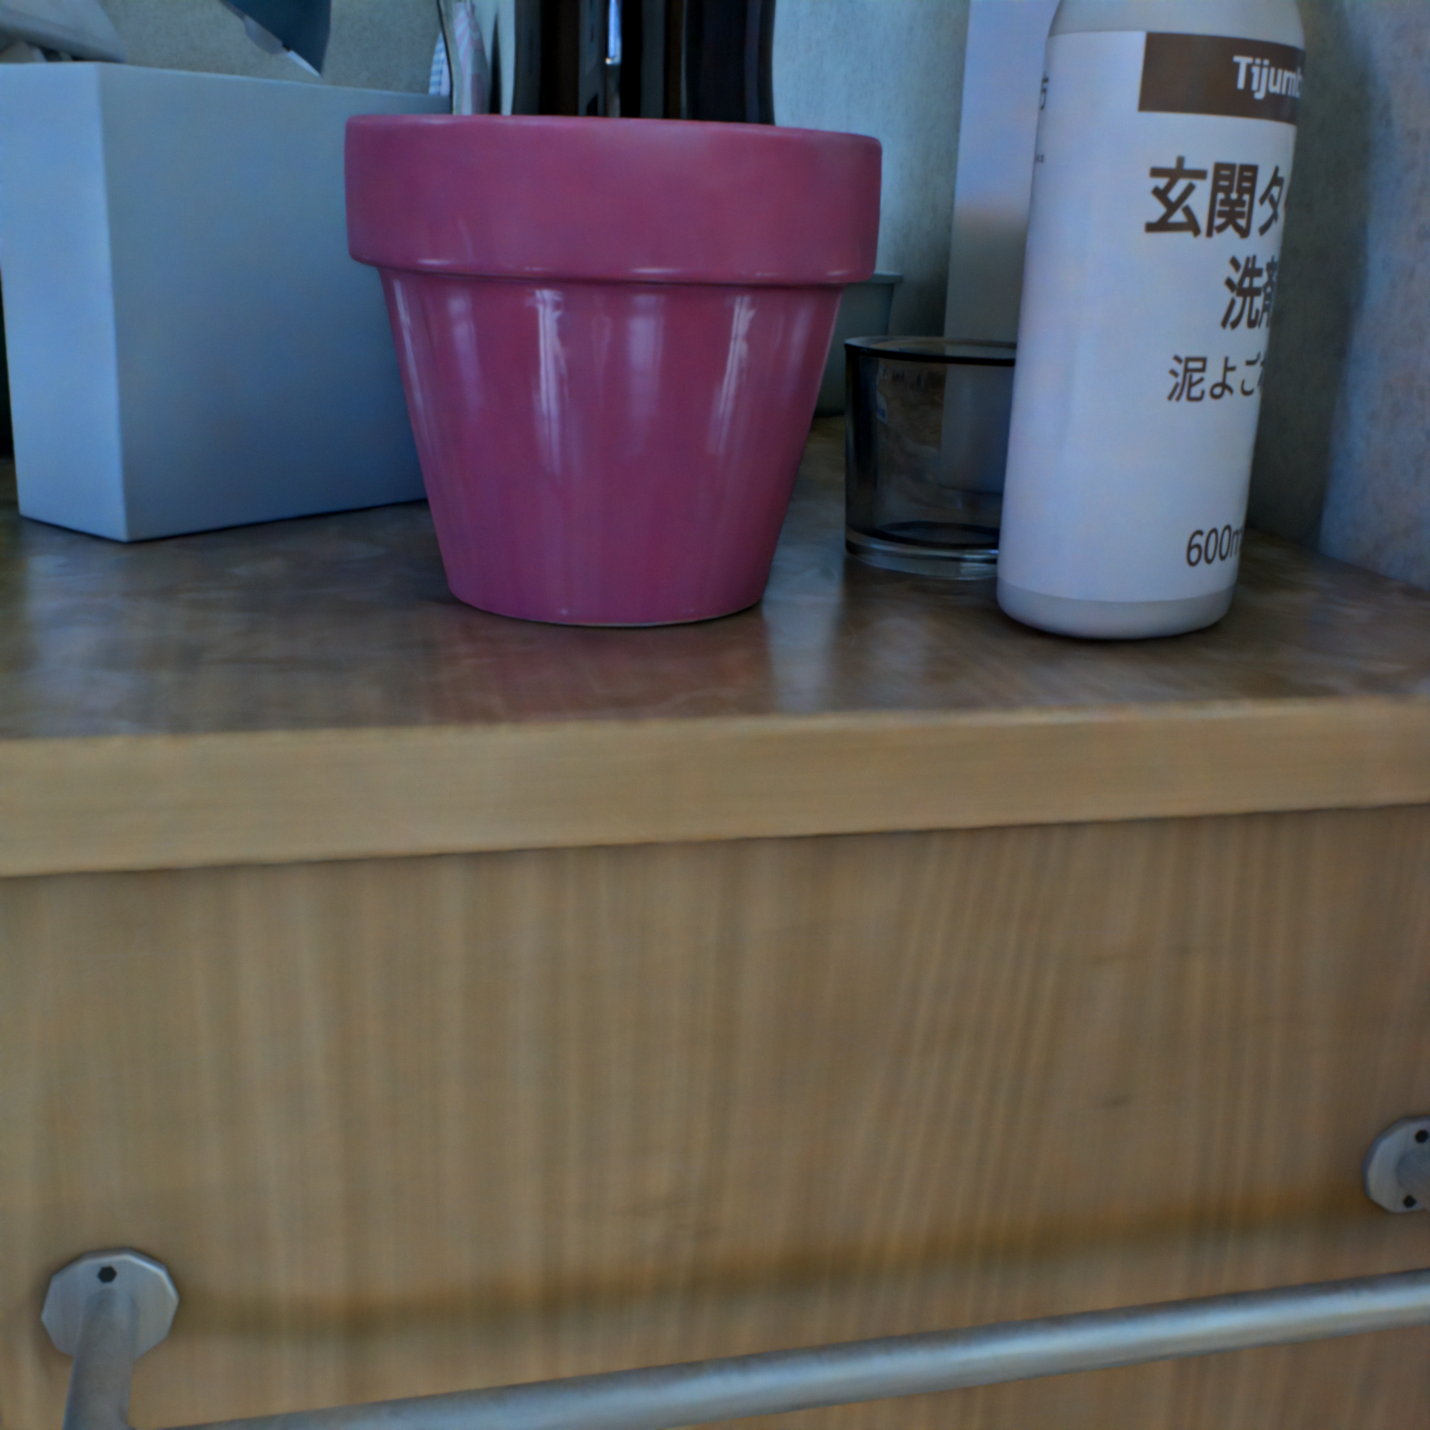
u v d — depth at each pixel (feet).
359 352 1.928
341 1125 1.305
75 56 2.571
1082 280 1.418
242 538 1.796
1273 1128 1.528
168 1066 1.258
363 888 1.254
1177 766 1.352
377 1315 1.361
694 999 1.348
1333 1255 1.589
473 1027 1.308
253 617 1.477
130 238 1.675
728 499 1.470
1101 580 1.478
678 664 1.388
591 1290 1.403
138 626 1.432
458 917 1.279
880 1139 1.429
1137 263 1.401
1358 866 1.467
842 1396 1.243
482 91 8.717
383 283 1.482
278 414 1.858
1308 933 1.475
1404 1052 1.539
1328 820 1.445
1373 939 1.494
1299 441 2.044
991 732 1.303
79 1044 1.236
